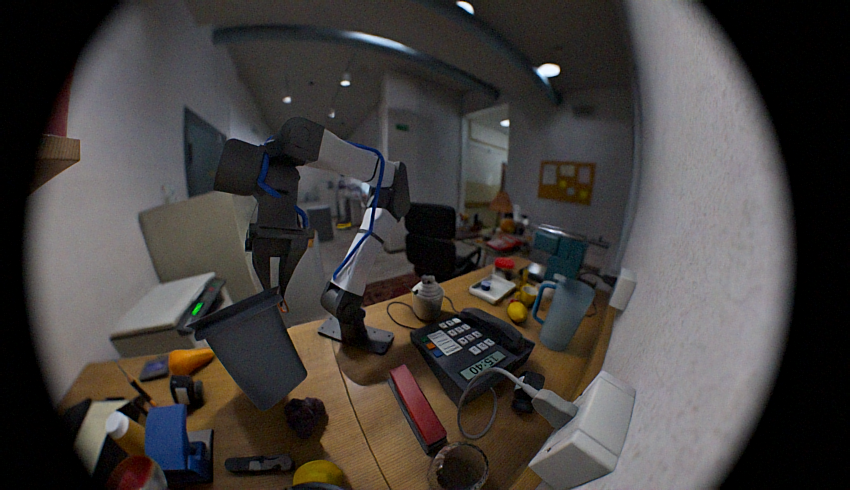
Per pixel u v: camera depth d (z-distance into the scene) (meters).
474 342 0.354
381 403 0.275
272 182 0.203
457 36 1.121
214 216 0.665
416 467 0.173
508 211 1.912
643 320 0.145
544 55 1.084
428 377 0.328
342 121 4.698
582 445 0.062
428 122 3.045
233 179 0.163
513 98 2.306
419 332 0.417
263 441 0.170
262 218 0.195
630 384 0.096
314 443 0.192
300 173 6.667
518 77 1.641
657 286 0.134
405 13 0.855
